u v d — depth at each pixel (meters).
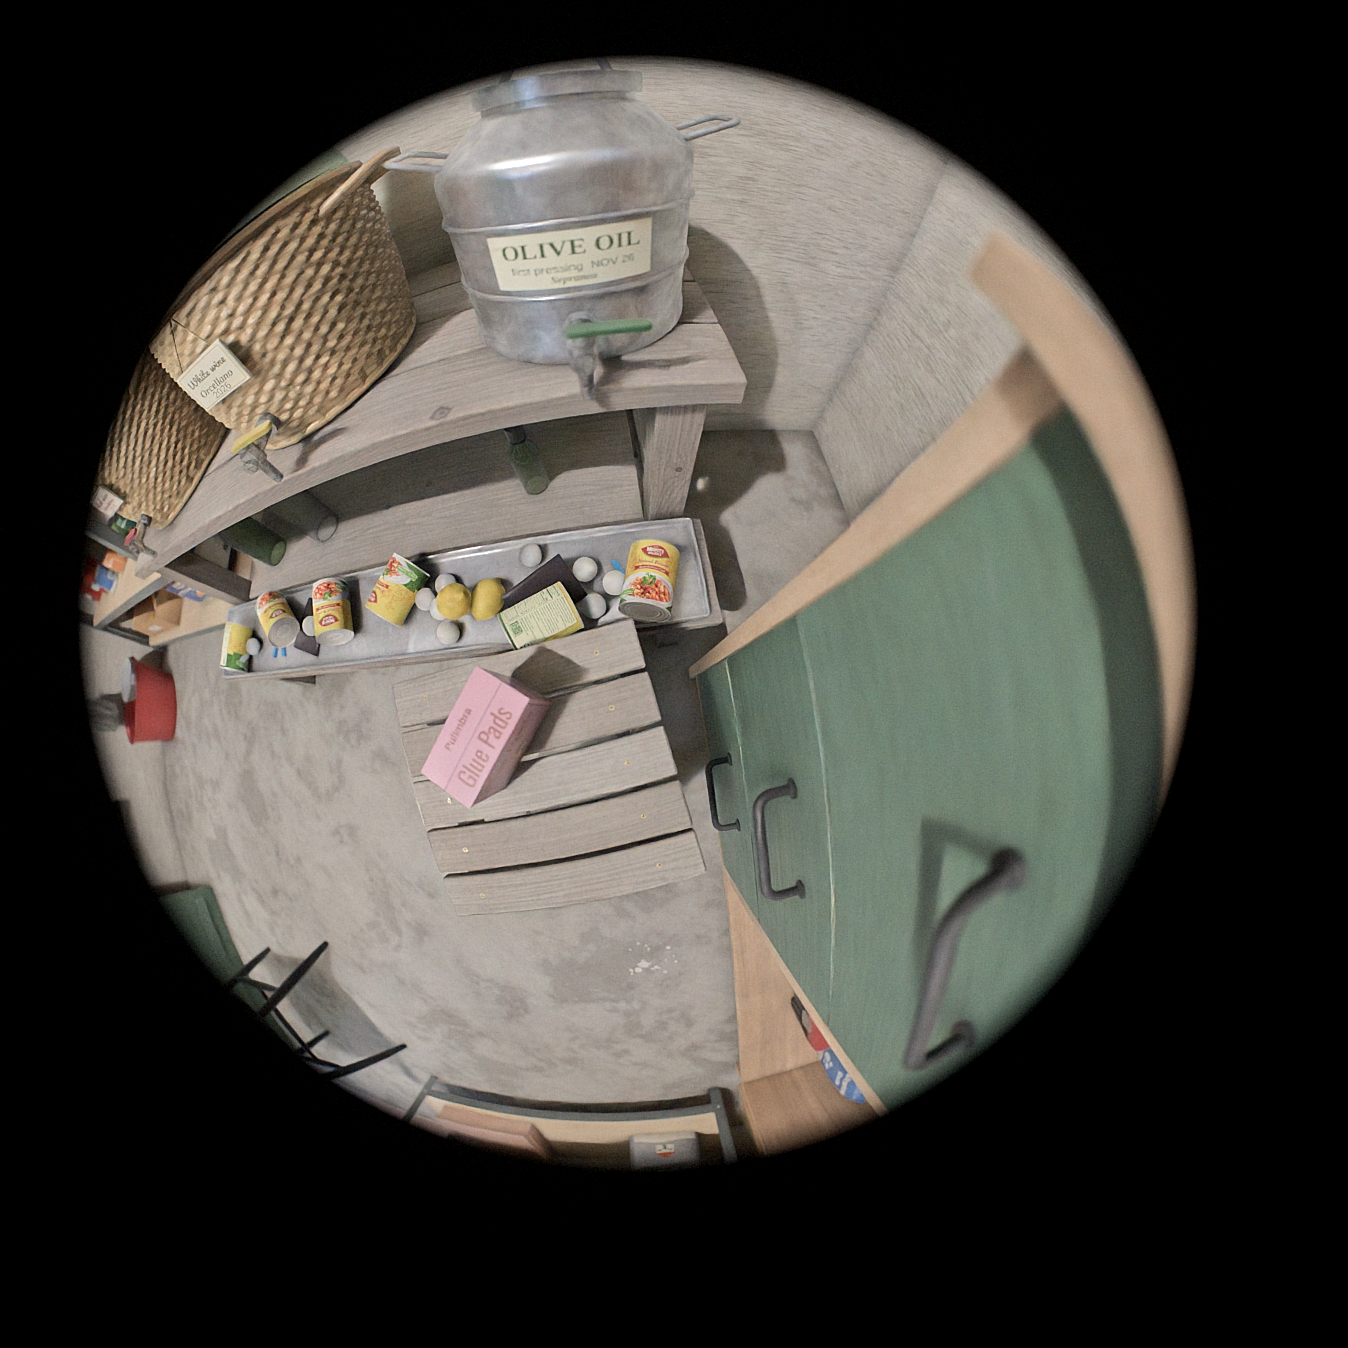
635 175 0.152
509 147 0.114
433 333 0.362
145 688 0.610
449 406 0.323
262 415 0.244
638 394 0.339
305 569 0.629
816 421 1.023
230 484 0.314
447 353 0.348
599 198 0.165
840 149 0.225
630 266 0.238
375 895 0.705
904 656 0.159
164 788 0.664
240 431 0.261
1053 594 0.072
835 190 0.318
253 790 0.749
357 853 0.735
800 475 1.018
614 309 0.278
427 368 0.342
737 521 0.975
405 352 0.354
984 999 0.054
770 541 0.962
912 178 0.229
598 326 0.244
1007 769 0.090
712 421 1.011
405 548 0.638
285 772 0.778
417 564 0.620
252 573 0.652
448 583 0.576
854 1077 0.110
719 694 0.587
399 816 0.773
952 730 0.124
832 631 0.230
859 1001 0.151
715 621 0.603
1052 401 0.054
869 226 0.378
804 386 0.873
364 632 0.589
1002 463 0.087
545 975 0.672
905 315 0.518
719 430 1.053
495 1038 0.587
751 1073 0.480
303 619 0.586
